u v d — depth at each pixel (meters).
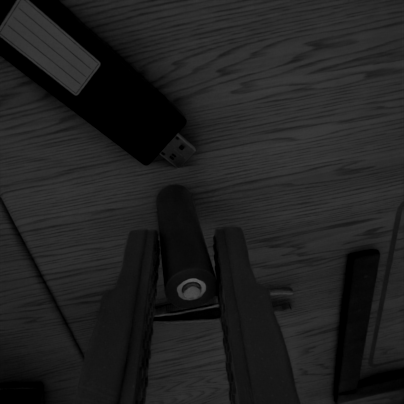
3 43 0.118
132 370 0.082
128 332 0.091
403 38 0.147
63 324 0.204
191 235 0.129
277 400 0.075
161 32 0.132
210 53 0.139
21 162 0.150
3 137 0.144
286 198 0.180
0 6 0.113
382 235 0.203
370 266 0.205
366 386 0.275
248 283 0.106
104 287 0.193
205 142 0.158
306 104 0.156
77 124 0.145
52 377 0.225
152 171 0.161
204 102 0.148
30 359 0.213
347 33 0.143
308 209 0.186
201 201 0.173
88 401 0.076
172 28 0.132
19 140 0.145
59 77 0.126
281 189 0.177
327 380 0.275
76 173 0.156
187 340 0.226
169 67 0.139
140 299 0.102
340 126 0.163
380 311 0.239
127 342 0.088
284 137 0.162
